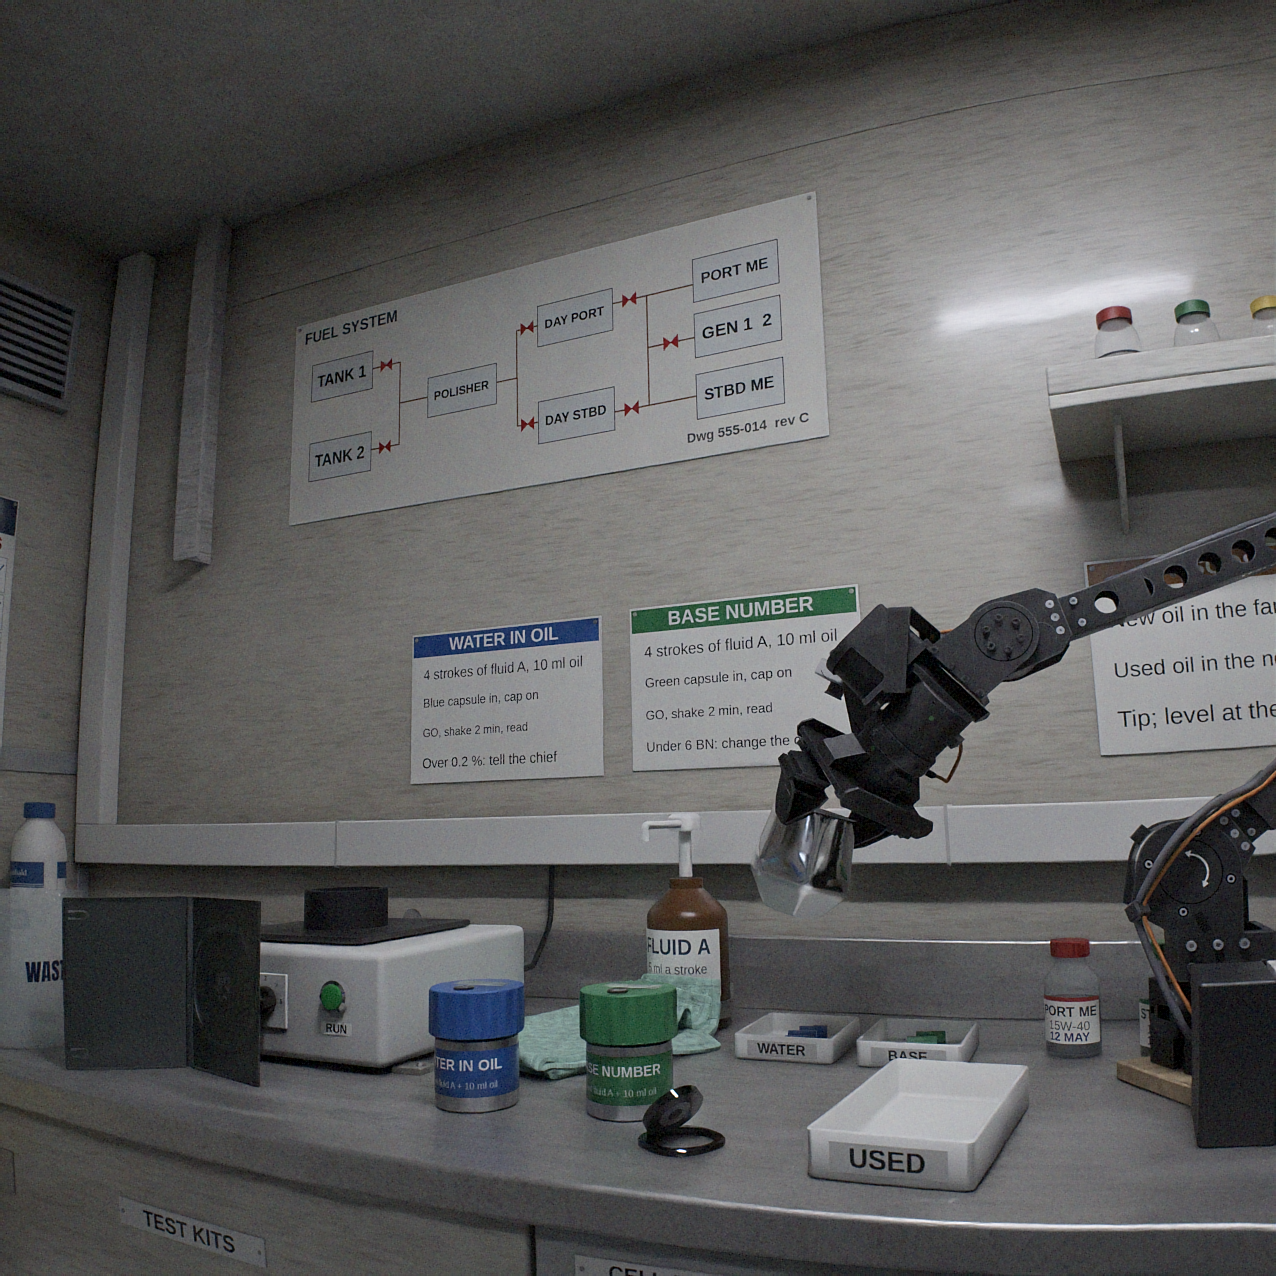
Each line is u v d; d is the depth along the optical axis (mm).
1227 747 1033
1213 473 1075
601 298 1406
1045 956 1064
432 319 1518
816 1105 777
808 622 1228
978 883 1116
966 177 1227
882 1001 1124
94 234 1703
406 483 1496
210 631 1615
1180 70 1134
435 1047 799
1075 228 1167
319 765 1494
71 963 888
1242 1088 593
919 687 840
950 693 832
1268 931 715
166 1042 911
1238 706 1034
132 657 1678
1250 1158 565
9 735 1552
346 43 1300
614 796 1301
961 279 1213
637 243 1395
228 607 1606
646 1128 690
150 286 1784
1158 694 1067
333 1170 685
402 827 1380
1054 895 1084
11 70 1264
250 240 1704
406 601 1472
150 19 1205
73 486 1698
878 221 1265
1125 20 1168
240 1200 745
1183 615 1067
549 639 1366
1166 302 1116
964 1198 563
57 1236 823
